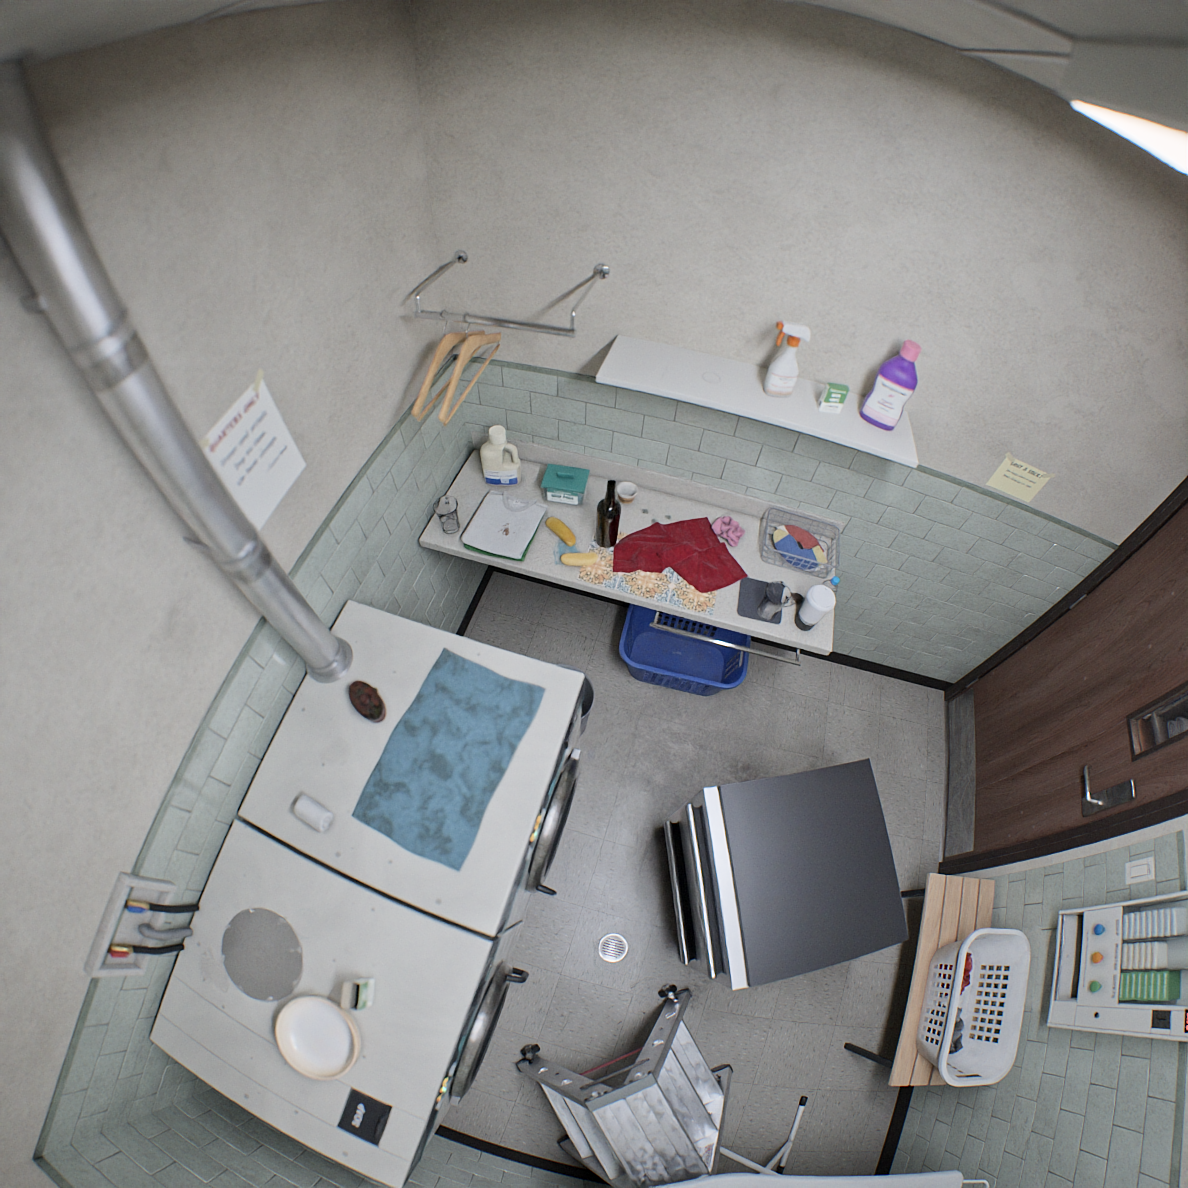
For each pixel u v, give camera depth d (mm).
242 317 824
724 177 1023
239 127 606
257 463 1000
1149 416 973
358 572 1531
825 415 1318
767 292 1239
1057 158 648
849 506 1735
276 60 586
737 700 2457
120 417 569
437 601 2196
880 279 1091
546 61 877
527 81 928
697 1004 1691
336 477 1304
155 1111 702
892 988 1656
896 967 1709
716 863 1317
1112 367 944
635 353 1436
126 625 743
